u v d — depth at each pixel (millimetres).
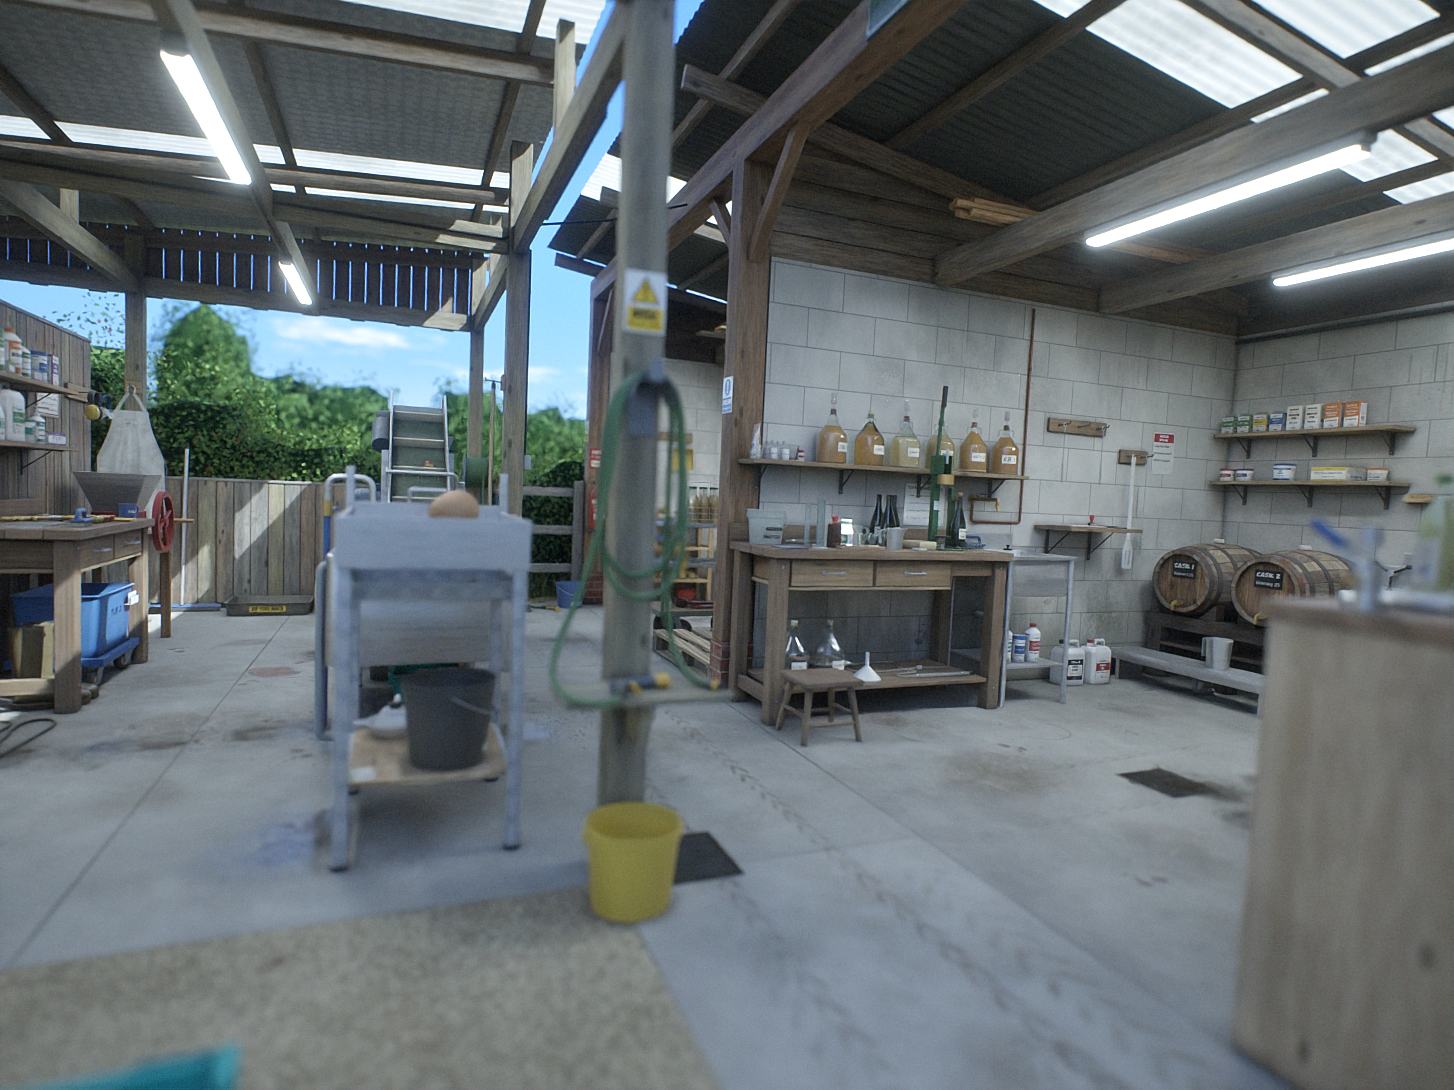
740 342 4415
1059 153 4509
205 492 6638
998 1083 1604
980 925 2204
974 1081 1607
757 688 4190
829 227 4585
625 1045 1667
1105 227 3692
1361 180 4271
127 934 1979
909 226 4786
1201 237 5104
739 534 4475
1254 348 5796
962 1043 1718
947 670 4699
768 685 4017
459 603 3336
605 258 7787
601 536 2218
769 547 4043
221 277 6659
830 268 4594
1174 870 2599
